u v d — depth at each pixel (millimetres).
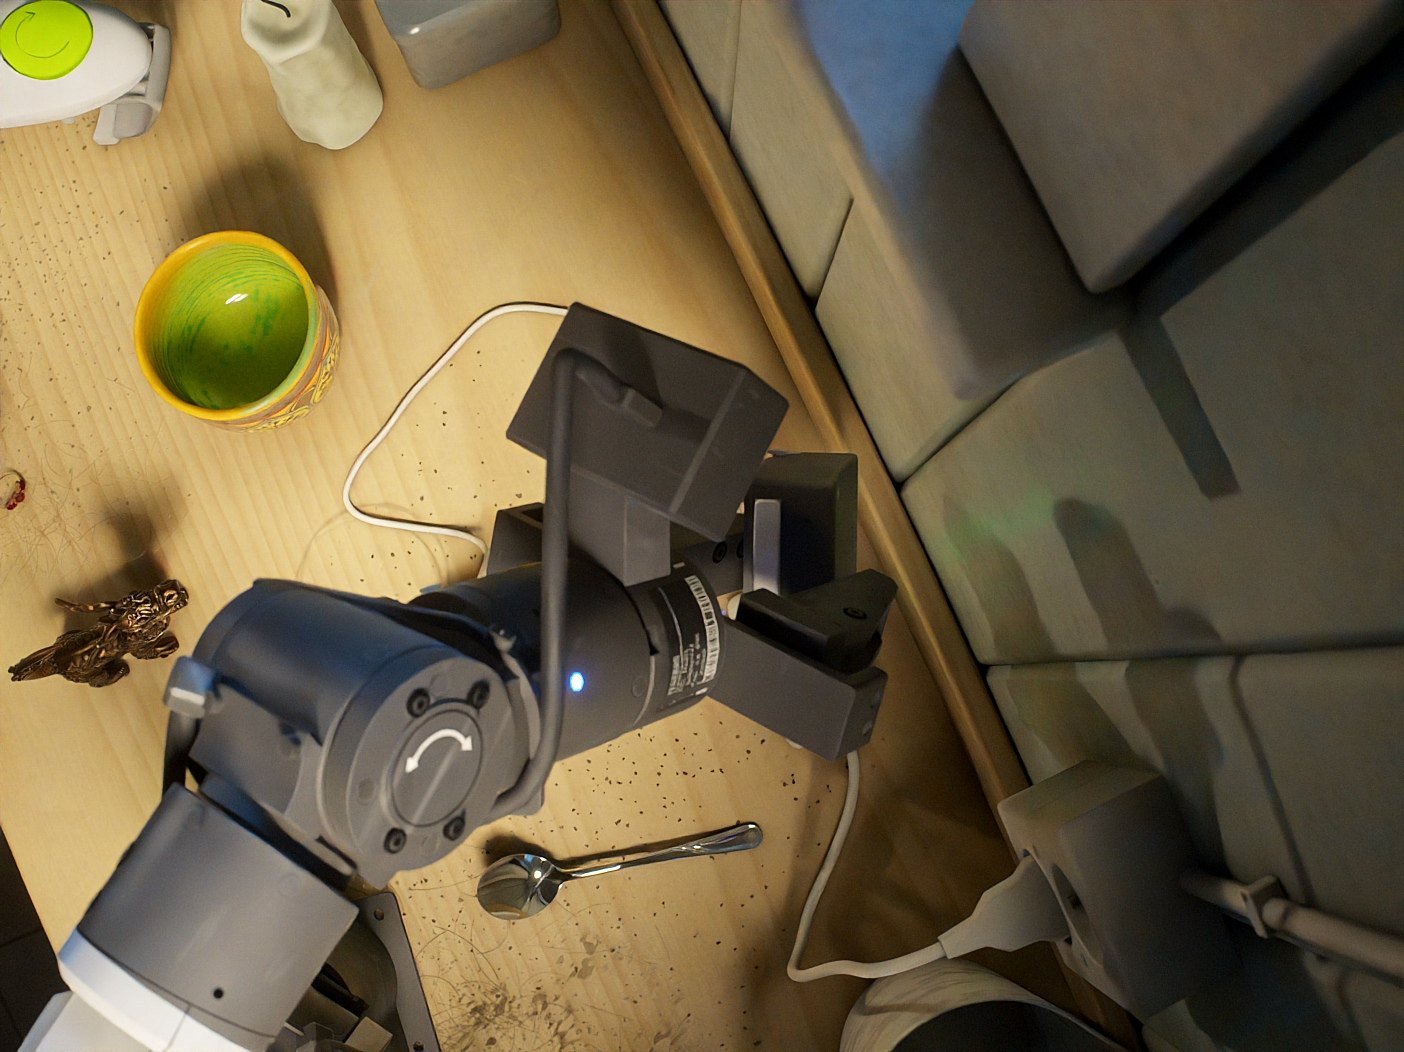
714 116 717
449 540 741
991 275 322
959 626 694
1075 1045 629
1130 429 365
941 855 727
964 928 524
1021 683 615
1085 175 290
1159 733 450
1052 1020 651
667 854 720
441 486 743
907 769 731
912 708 734
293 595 388
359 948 683
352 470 740
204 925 336
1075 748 569
